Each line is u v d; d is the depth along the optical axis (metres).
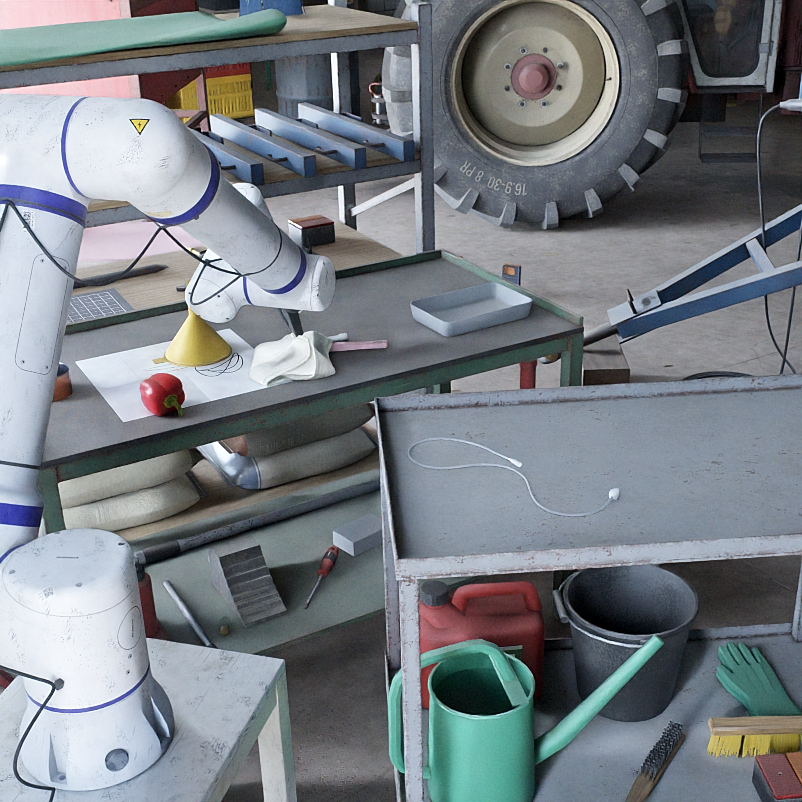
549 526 1.789
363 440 3.365
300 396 2.249
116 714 1.453
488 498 1.872
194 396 2.262
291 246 1.918
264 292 2.044
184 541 2.783
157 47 2.540
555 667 2.391
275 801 1.765
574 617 2.170
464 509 1.842
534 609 2.252
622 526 1.783
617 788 2.077
